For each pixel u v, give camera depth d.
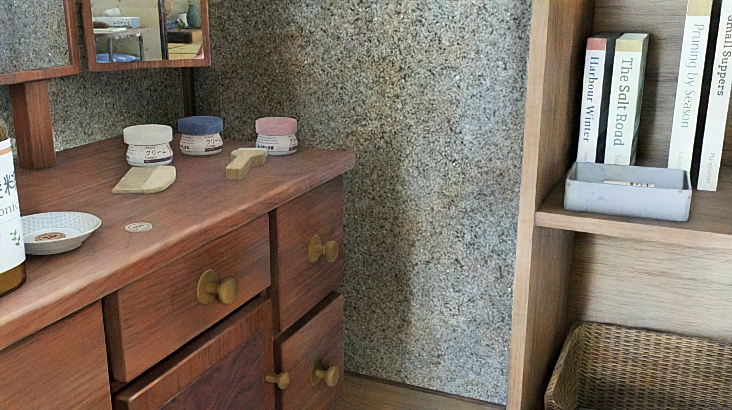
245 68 1.184
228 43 1.184
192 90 1.227
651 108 0.931
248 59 1.178
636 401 1.001
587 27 0.894
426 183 1.115
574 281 1.026
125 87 1.103
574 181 0.723
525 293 0.754
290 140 0.956
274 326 0.873
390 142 1.120
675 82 0.913
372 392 1.193
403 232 1.151
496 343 1.138
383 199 1.149
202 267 0.711
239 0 1.157
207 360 0.738
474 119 1.061
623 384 1.003
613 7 0.918
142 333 0.642
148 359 0.654
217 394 0.758
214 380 0.750
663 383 0.984
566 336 0.964
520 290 0.755
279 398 0.898
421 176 1.115
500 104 1.041
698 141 0.920
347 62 1.114
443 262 1.137
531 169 0.719
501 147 1.056
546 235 0.808
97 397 0.602
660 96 0.923
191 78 1.221
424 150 1.103
